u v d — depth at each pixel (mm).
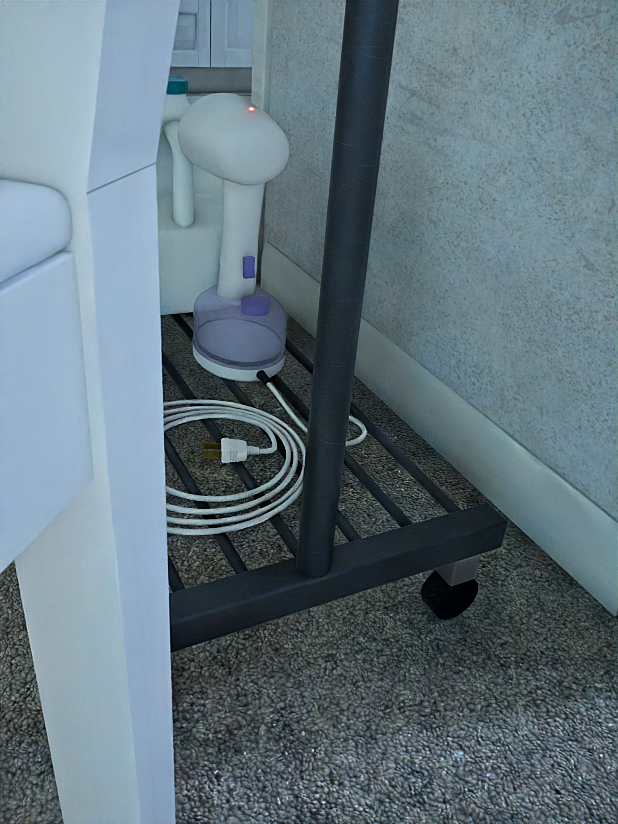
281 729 584
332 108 1025
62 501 243
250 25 2790
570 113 670
